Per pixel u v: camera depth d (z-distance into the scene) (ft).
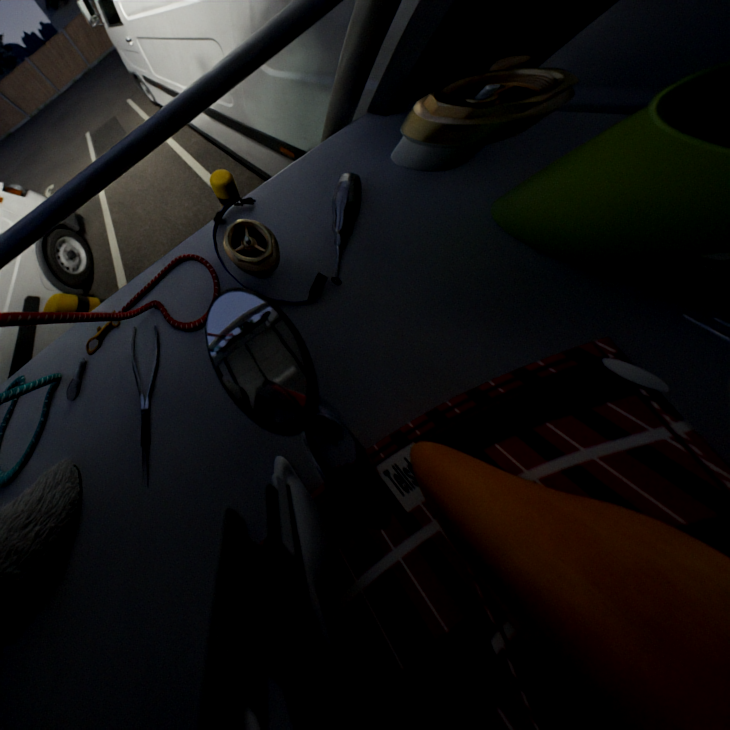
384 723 0.589
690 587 0.500
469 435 0.656
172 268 1.284
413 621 0.603
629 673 0.451
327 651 0.316
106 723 0.740
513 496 0.532
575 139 0.889
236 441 0.805
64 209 0.858
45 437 1.138
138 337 1.156
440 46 0.963
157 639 0.739
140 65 8.854
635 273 0.670
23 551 0.798
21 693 0.839
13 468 1.119
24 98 32.607
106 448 0.983
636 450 0.607
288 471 0.705
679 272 0.626
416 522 0.635
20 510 0.839
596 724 0.539
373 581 0.630
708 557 0.521
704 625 0.482
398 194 0.975
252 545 0.393
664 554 0.518
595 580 0.481
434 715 0.576
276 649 0.351
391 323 0.785
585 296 0.708
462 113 0.767
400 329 0.771
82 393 1.152
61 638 0.835
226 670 0.298
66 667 0.809
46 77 31.955
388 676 0.598
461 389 0.687
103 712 0.748
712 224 0.543
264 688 0.346
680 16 1.129
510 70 0.768
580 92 1.336
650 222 0.585
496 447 0.641
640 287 0.698
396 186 0.995
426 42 0.927
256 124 3.822
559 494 0.561
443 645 0.588
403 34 0.957
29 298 4.483
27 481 1.086
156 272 1.324
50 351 1.396
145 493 0.861
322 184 1.141
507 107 0.722
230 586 0.341
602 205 0.614
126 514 0.865
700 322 0.651
